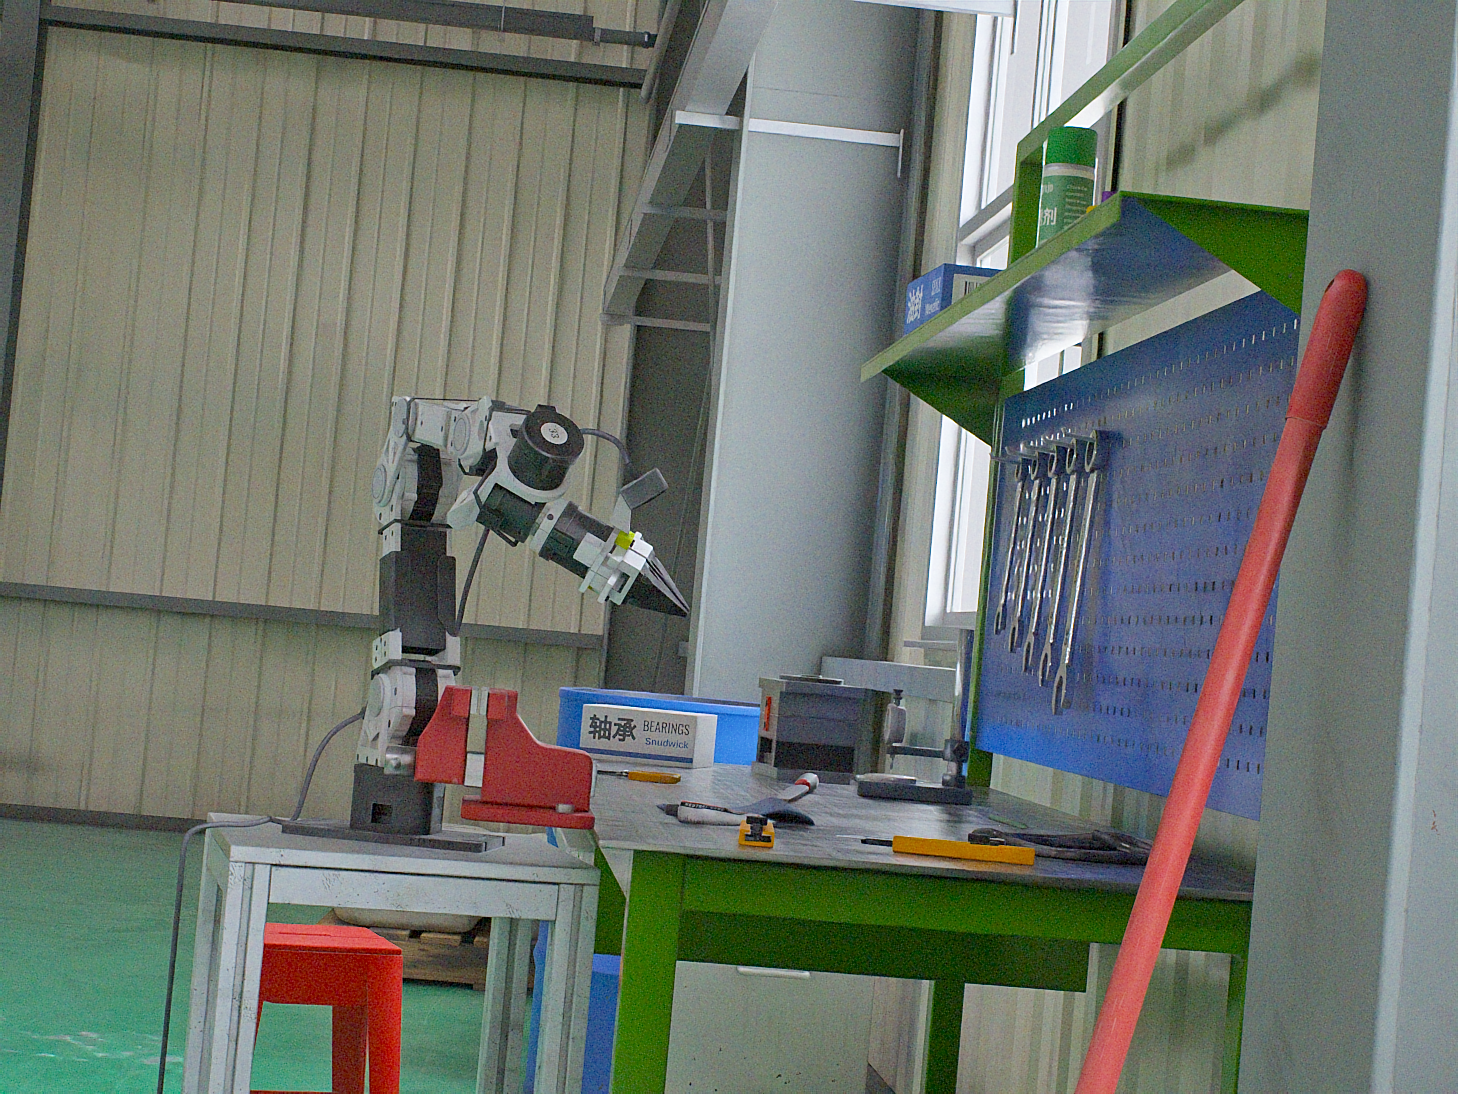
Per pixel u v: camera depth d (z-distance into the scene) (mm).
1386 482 1603
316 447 11750
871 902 2582
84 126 11698
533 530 2599
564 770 2664
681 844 2546
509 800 2658
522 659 11789
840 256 6805
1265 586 1659
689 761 4052
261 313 11744
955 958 3344
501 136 11862
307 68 11793
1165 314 4243
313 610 11563
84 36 11709
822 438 6788
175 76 11740
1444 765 1672
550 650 11817
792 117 6804
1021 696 4001
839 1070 4908
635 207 9144
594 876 2683
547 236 11868
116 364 11681
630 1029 2558
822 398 6790
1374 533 1617
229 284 11736
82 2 11710
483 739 11779
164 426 11693
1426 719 1672
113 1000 6711
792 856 2542
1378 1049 1536
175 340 11707
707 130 7003
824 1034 4907
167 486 11671
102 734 11631
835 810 3317
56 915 8324
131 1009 6593
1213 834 3699
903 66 6834
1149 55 3535
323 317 11769
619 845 2527
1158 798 3995
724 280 6802
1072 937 2599
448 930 7561
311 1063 6047
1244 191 3808
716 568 6754
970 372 4288
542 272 11862
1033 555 4009
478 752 2687
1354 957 1582
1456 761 1673
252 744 11677
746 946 3321
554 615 11823
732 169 6877
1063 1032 4433
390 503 2841
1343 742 1638
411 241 11813
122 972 7215
